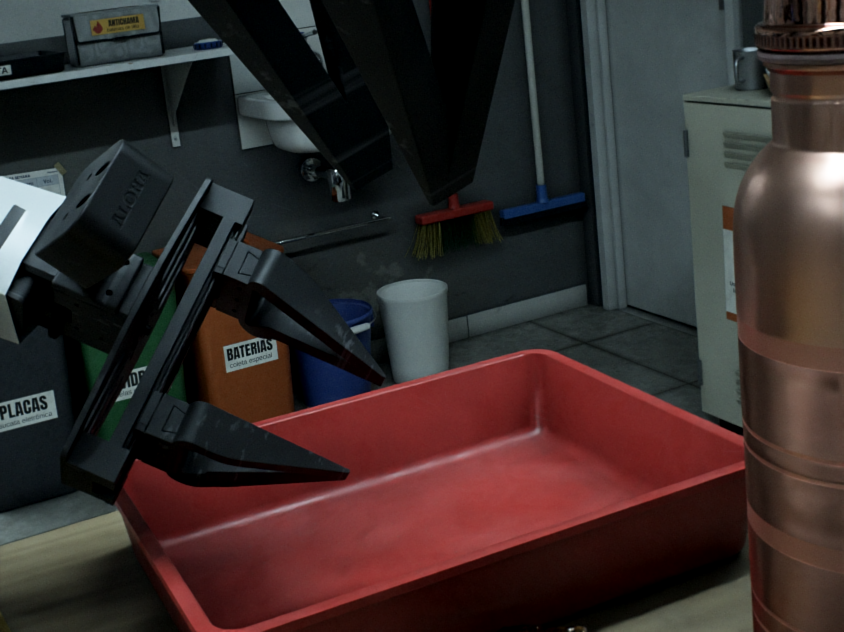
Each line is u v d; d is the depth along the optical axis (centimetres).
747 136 251.2
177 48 317.8
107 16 288.0
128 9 289.9
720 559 54.3
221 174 330.5
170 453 51.6
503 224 364.9
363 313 335.1
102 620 56.3
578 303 387.9
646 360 334.2
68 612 57.4
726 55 320.9
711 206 266.2
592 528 49.8
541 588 50.1
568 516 60.2
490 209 360.8
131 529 54.5
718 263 267.8
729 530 53.9
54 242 45.6
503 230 372.6
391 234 355.8
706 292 273.3
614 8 359.5
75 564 62.1
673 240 355.6
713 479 52.1
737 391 269.4
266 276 54.5
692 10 329.4
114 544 63.8
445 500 63.5
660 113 349.8
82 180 48.5
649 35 347.5
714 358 275.3
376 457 66.8
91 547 63.7
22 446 285.0
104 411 54.6
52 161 310.2
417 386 67.6
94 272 46.5
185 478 53.9
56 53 279.7
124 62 288.1
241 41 24.9
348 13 20.6
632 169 366.7
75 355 300.8
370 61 21.1
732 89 265.9
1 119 303.3
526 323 378.3
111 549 63.2
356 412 66.3
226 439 50.8
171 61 289.0
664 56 343.4
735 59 262.2
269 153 335.7
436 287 343.3
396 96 21.3
